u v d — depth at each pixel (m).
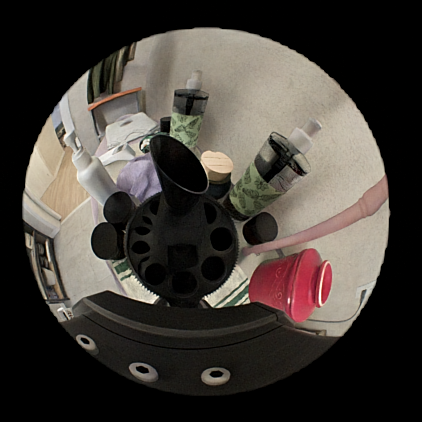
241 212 0.189
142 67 0.216
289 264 0.127
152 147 0.056
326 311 0.129
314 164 0.130
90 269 0.662
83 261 0.658
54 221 0.506
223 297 0.166
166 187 0.068
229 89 0.162
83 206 0.874
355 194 0.068
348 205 0.089
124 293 0.133
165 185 0.066
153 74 0.271
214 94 0.199
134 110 0.563
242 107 0.178
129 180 0.215
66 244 0.612
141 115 0.324
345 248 0.104
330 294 0.133
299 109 0.092
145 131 0.288
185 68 0.166
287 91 0.081
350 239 0.091
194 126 0.185
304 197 0.179
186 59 0.126
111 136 0.251
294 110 0.101
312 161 0.131
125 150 0.198
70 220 0.741
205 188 0.089
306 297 0.081
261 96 0.128
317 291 0.068
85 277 0.595
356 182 0.060
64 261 0.511
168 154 0.079
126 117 0.341
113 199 0.146
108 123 0.492
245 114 0.186
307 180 0.158
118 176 0.215
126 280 0.141
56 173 0.757
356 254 0.070
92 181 0.105
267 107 0.138
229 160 0.197
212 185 0.199
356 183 0.060
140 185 0.199
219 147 0.312
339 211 0.112
